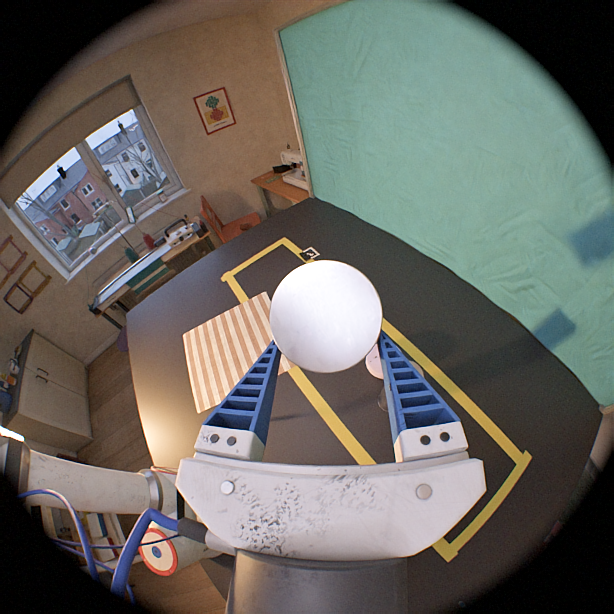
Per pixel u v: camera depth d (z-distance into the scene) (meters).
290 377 0.664
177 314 0.919
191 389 0.695
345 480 0.064
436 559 0.280
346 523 0.051
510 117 0.277
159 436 0.606
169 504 0.309
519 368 0.504
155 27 0.583
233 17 0.844
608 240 0.206
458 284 0.732
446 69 0.307
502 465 0.371
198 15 0.659
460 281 0.738
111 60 0.644
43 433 1.001
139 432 1.469
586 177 0.196
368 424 0.541
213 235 2.254
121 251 1.709
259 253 1.042
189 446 0.578
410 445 0.073
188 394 0.686
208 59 1.062
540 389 0.442
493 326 0.607
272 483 0.066
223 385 0.684
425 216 0.730
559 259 0.366
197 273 1.058
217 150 1.700
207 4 0.553
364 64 0.461
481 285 0.678
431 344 0.631
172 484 0.348
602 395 0.299
